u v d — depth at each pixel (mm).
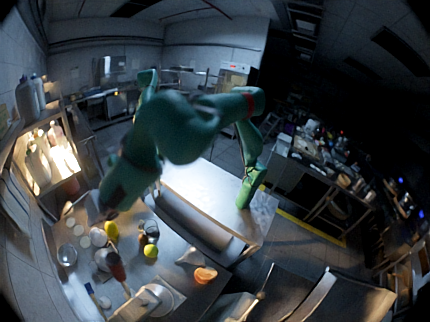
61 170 601
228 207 853
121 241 553
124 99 3390
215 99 216
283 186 2055
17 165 243
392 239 668
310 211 1631
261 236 706
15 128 130
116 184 175
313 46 2091
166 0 1694
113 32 2359
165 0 1689
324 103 6447
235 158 2804
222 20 2602
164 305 307
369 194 1051
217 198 900
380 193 1442
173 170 1045
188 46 3505
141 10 1961
